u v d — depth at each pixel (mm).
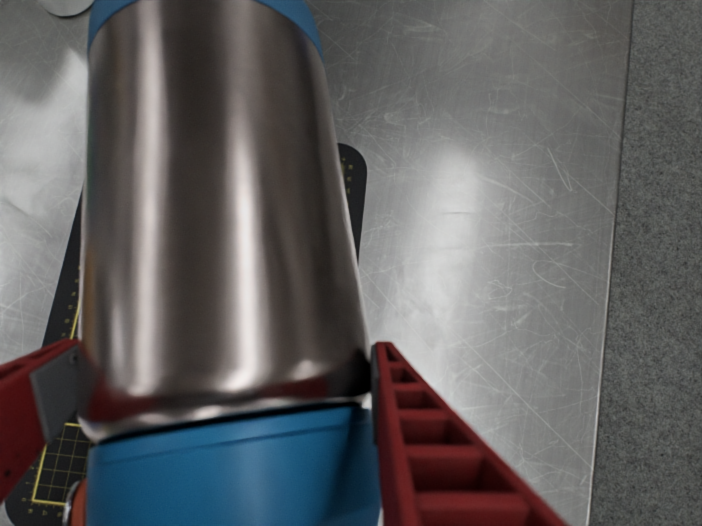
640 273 1260
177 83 105
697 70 1405
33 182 367
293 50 122
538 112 375
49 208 361
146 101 104
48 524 306
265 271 94
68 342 107
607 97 377
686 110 1374
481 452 65
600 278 342
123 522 82
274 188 102
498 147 368
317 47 138
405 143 370
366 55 390
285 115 111
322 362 94
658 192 1314
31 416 92
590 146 367
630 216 1299
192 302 89
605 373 1200
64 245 354
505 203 357
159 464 83
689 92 1388
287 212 101
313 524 84
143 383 85
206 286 90
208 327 87
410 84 383
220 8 114
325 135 123
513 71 384
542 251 348
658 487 1134
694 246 1276
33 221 359
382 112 377
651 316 1232
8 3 408
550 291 340
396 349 104
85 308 99
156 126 102
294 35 125
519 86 381
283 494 83
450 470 65
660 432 1164
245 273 92
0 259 352
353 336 104
